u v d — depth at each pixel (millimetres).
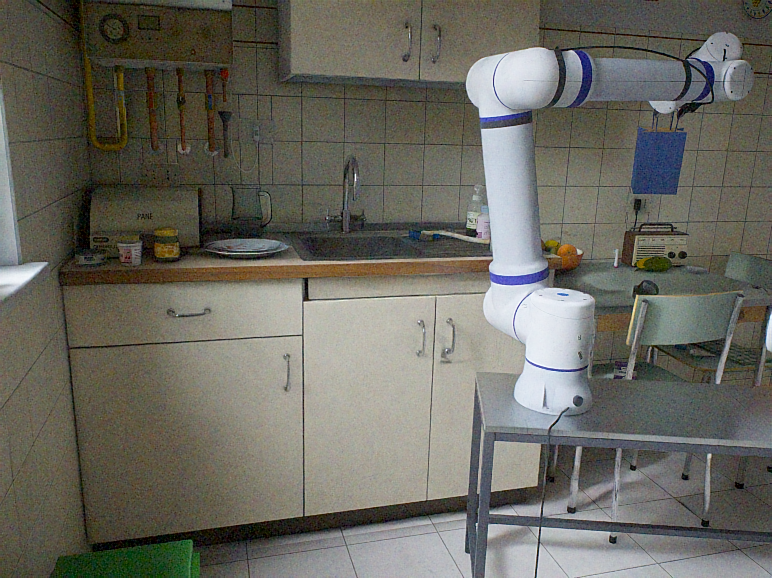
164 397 1772
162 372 1754
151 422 1779
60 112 1709
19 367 1259
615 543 2054
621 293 2173
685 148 2690
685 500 2309
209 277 1705
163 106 2127
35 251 1409
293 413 1884
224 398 1818
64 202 1714
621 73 1498
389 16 1927
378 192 2389
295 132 2258
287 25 1922
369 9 1907
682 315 1920
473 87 1612
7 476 1161
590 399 1611
